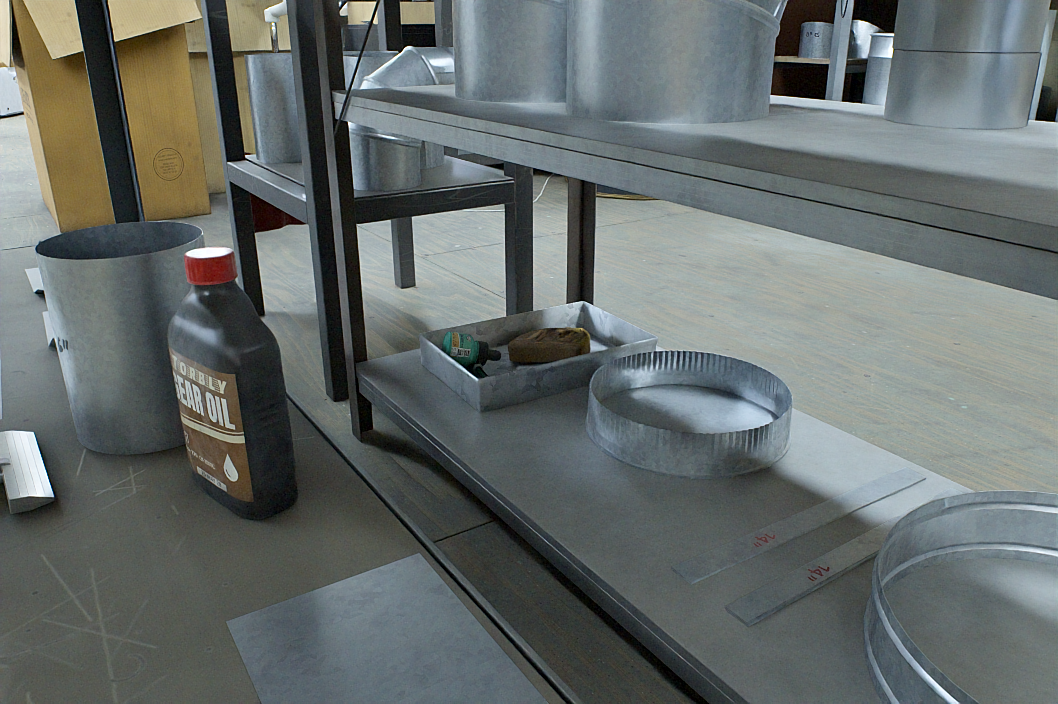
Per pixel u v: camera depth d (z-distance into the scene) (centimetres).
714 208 55.5
